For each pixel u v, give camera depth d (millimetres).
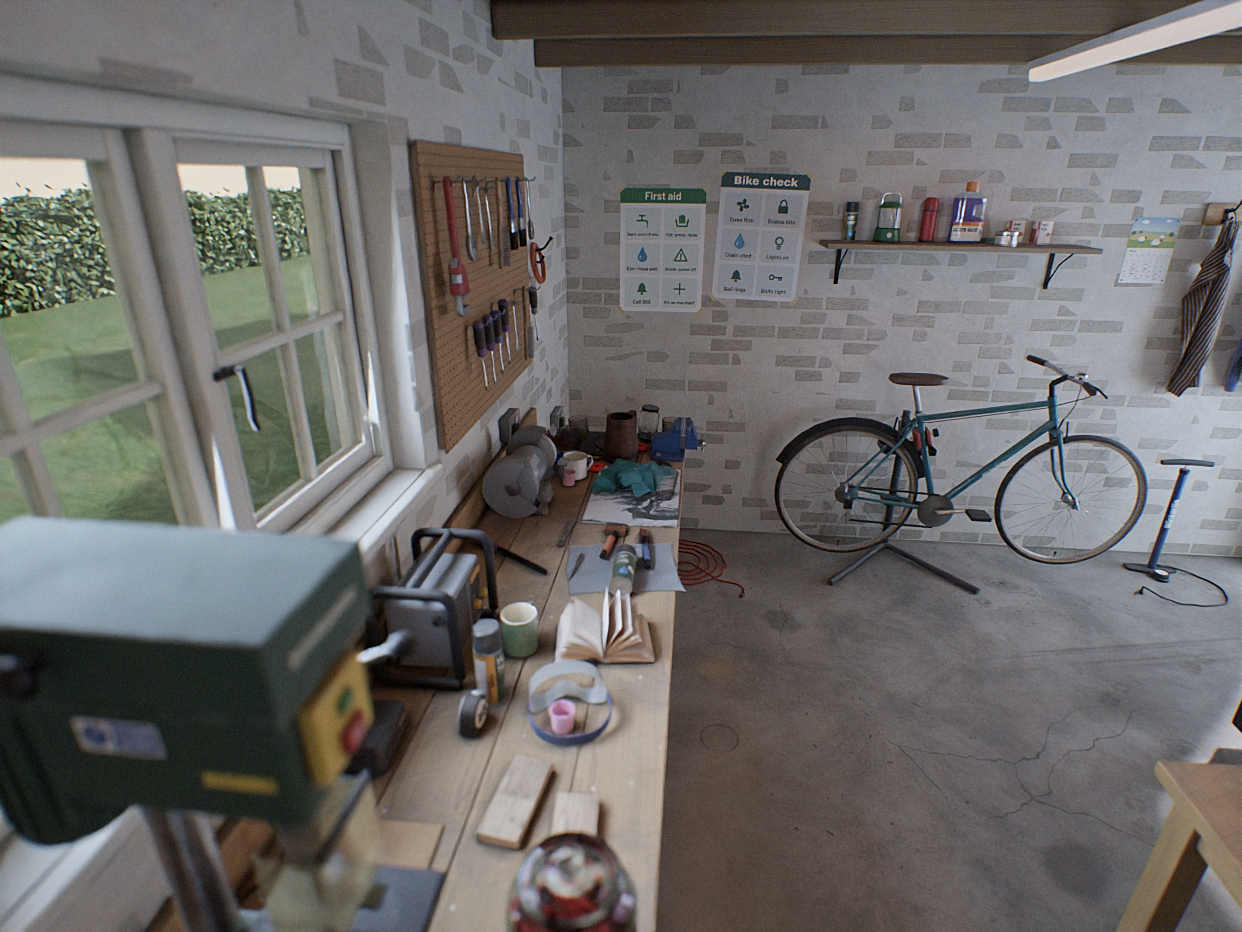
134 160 936
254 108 1155
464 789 1209
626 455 2562
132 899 857
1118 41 1944
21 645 480
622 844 1110
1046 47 2487
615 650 1516
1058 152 3105
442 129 1777
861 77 3078
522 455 2165
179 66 872
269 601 504
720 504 3970
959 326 3447
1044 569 3629
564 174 3374
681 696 2732
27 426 810
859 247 3133
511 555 1938
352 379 1603
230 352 1173
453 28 1817
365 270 1567
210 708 483
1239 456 3539
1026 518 3800
